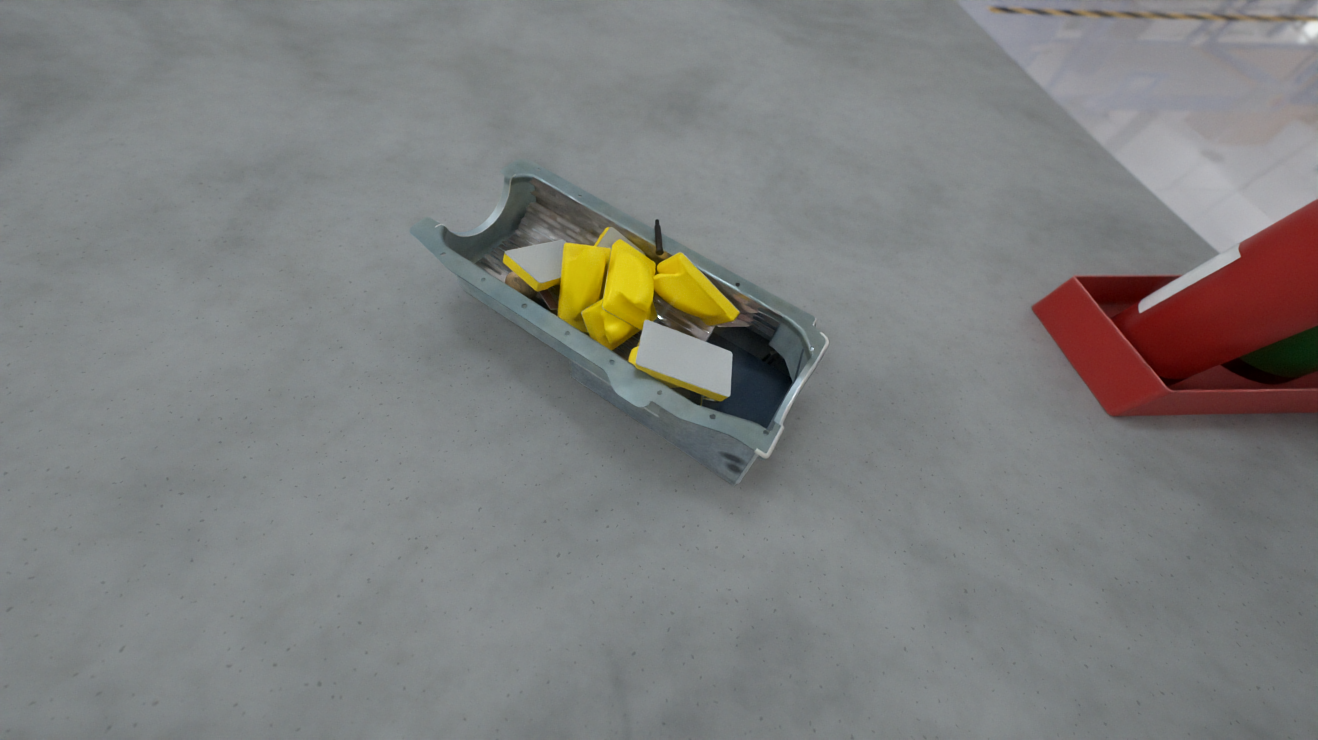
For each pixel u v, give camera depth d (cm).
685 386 54.3
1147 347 77.6
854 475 66.5
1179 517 69.2
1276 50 172.4
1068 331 83.2
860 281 88.9
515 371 69.3
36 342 63.9
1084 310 80.8
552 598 53.6
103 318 66.7
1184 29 177.4
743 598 56.0
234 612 50.2
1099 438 75.1
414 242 81.0
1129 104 141.4
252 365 65.2
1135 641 59.2
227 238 76.7
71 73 93.4
